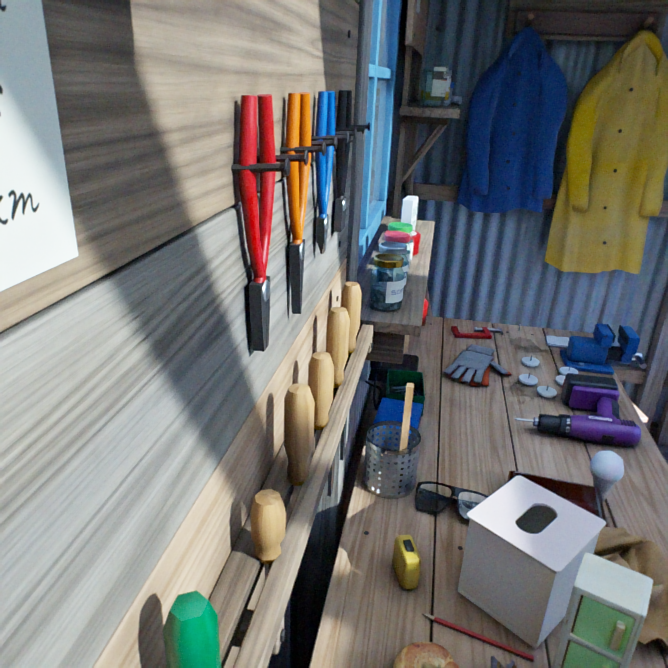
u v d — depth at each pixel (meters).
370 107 1.305
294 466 0.531
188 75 0.295
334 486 1.114
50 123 0.195
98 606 0.265
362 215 1.405
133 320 0.267
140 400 0.283
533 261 2.790
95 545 0.256
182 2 0.280
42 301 0.203
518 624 0.844
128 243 0.255
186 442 0.346
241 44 0.362
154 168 0.271
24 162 0.185
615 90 2.336
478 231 2.794
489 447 1.297
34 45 0.184
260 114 0.393
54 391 0.215
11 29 0.173
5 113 0.175
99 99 0.222
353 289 0.764
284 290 0.540
